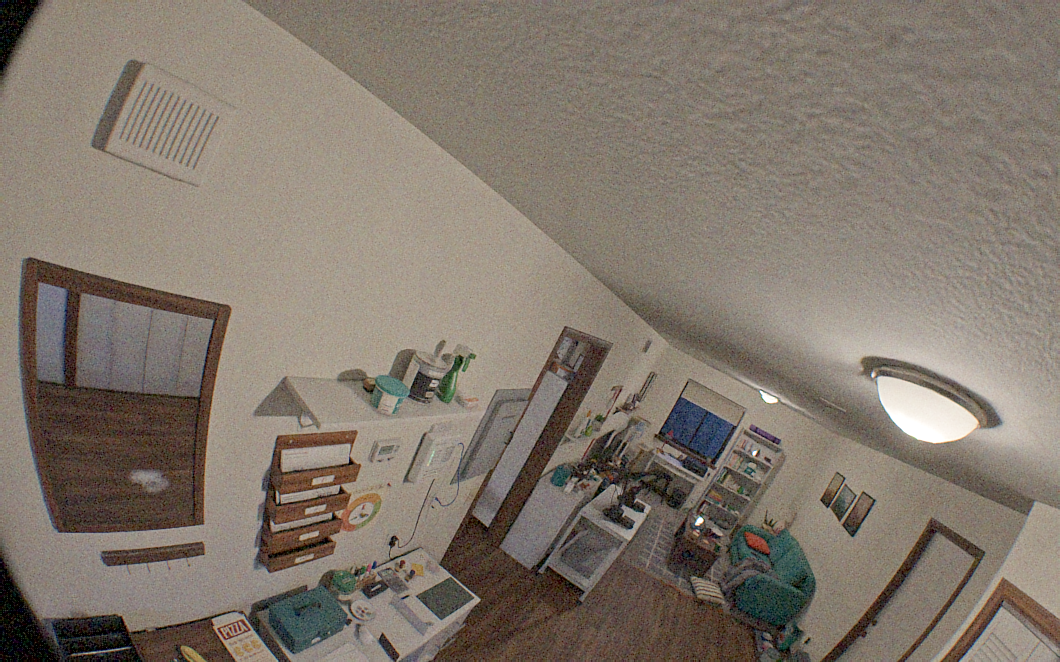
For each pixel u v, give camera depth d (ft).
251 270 1.873
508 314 4.873
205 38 0.937
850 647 5.721
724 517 18.655
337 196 2.219
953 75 0.301
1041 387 0.649
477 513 10.402
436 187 2.949
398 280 3.069
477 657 5.612
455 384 3.770
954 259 0.703
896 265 0.982
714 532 13.582
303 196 1.995
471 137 2.196
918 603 4.529
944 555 4.748
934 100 0.383
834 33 0.430
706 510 18.371
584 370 9.740
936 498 6.242
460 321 4.083
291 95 1.581
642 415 21.573
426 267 3.289
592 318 7.645
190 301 1.497
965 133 0.376
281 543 2.537
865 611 6.179
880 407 3.369
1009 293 0.570
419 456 4.331
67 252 0.682
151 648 0.917
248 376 2.098
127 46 0.554
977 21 0.174
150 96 0.777
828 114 0.642
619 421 17.660
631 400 17.670
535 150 1.946
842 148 0.711
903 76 0.398
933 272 0.840
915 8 0.256
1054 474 0.874
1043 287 0.416
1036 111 0.181
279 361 2.312
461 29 1.007
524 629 7.019
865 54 0.423
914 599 4.790
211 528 1.979
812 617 8.455
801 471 17.574
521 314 5.158
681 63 0.778
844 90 0.544
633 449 21.425
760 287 2.213
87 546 0.737
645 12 0.655
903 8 0.275
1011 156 0.304
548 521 9.549
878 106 0.512
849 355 2.360
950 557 4.471
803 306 2.041
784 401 14.068
